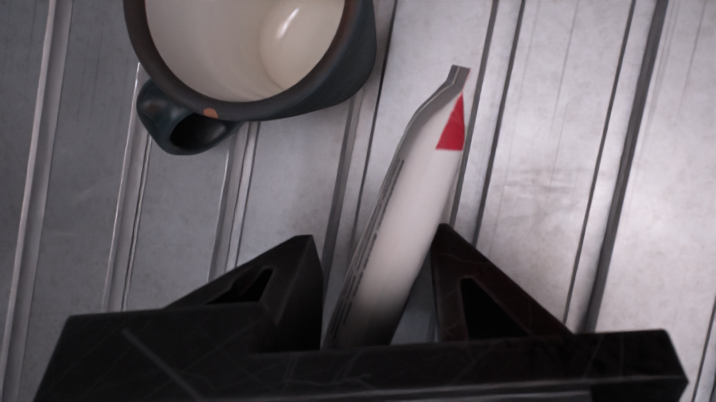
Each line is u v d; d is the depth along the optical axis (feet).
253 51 0.683
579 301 0.704
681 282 0.643
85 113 0.800
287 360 0.269
